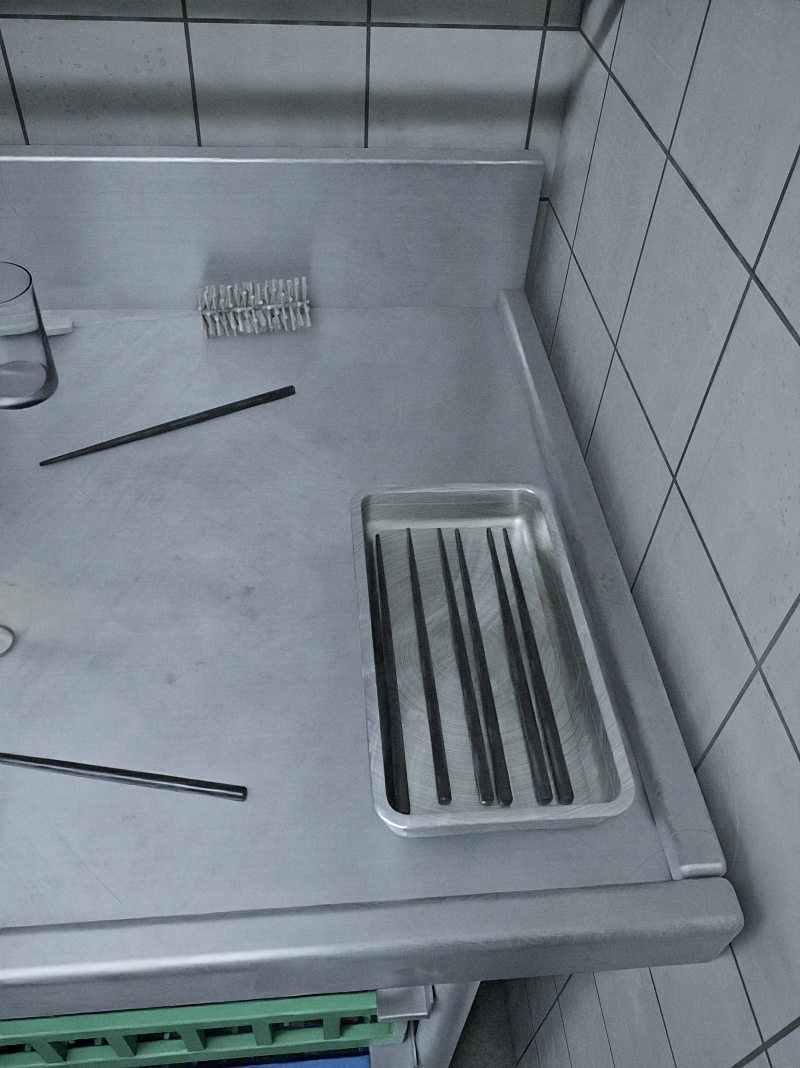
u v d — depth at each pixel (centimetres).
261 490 69.6
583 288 75.3
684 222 55.0
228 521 67.1
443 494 65.7
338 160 77.6
